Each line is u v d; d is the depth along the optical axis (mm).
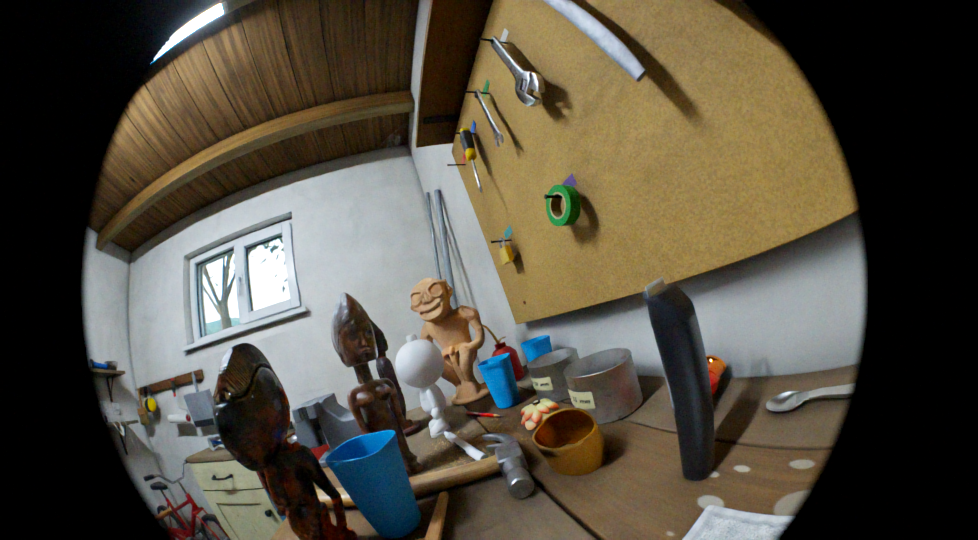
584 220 351
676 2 88
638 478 149
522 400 468
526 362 793
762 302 157
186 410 853
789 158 80
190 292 1092
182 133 610
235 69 553
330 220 1400
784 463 57
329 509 215
